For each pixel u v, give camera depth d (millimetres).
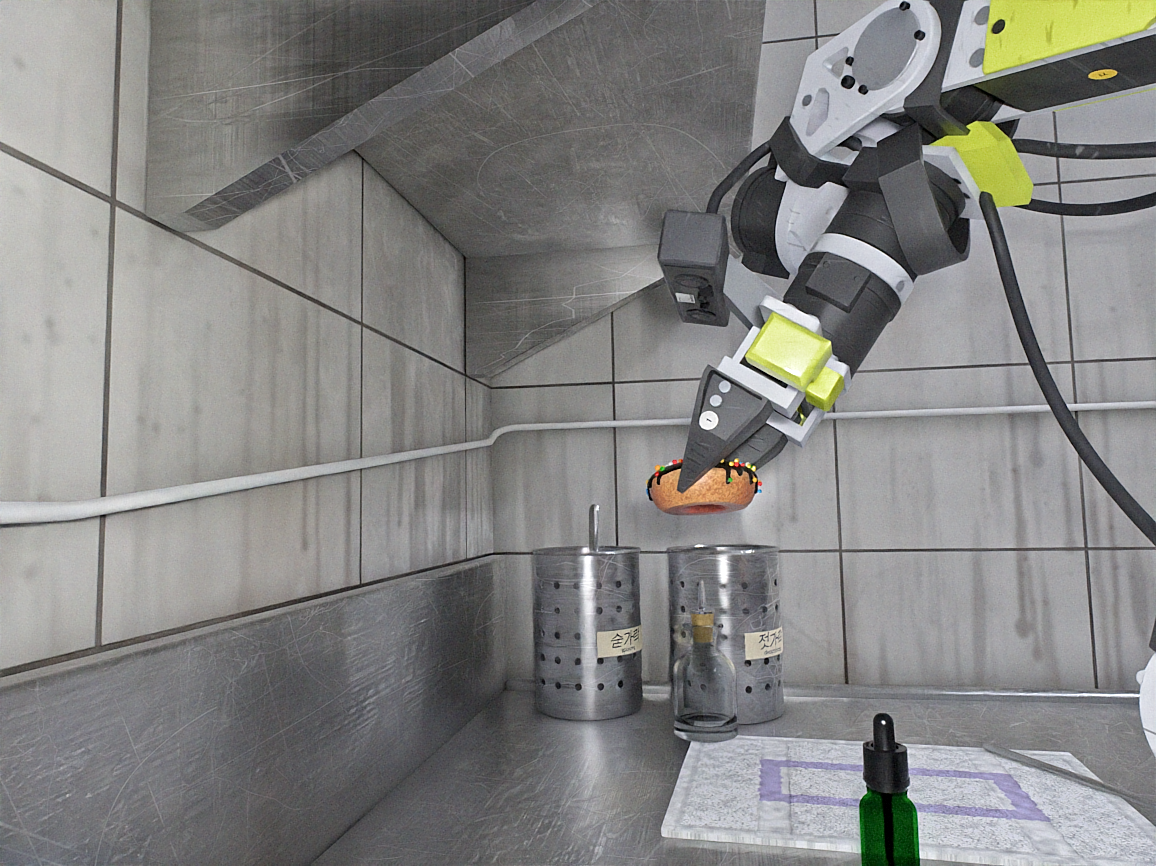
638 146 590
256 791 406
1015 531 829
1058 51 311
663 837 482
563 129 561
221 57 368
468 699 749
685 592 748
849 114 385
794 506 869
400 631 595
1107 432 822
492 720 749
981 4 341
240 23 368
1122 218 836
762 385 364
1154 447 813
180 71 371
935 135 385
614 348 918
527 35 362
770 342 339
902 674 836
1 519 257
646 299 917
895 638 840
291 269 498
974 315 854
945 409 840
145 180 371
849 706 774
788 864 443
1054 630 815
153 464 370
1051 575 820
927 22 351
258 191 376
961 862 441
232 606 426
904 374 861
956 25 349
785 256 438
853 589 852
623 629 759
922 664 834
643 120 550
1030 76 335
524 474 924
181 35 373
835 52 393
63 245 322
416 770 612
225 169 363
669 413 901
